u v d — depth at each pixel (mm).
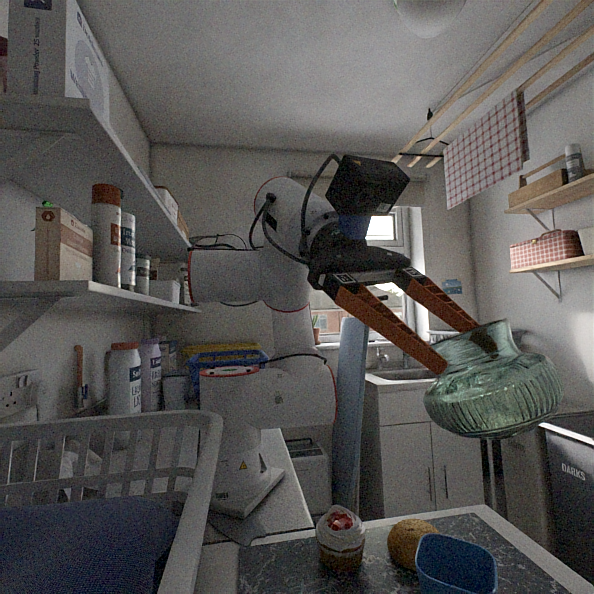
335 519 430
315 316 2070
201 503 223
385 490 1561
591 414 1396
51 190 808
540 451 1385
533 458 1405
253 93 1548
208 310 1922
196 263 444
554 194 1458
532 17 921
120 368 829
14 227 755
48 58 526
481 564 296
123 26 1174
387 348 2093
